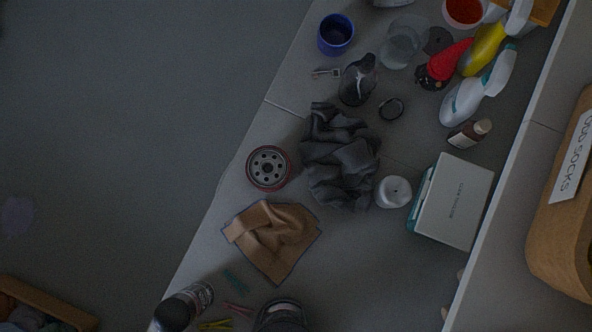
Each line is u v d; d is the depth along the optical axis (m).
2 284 1.628
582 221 0.349
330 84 1.029
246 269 0.948
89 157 1.898
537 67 1.049
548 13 0.955
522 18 0.801
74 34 1.998
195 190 1.883
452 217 0.855
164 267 1.821
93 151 1.903
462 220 0.855
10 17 2.005
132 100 1.949
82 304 1.788
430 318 0.939
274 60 2.000
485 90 0.806
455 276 0.956
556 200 0.407
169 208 1.866
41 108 1.932
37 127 1.916
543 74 0.498
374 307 0.940
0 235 1.830
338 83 1.030
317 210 0.975
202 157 1.910
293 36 2.023
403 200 0.915
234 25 2.026
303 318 0.803
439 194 0.863
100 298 1.793
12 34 1.991
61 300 1.780
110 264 1.819
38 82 1.953
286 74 1.031
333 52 0.997
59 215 1.850
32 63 1.968
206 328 0.914
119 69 1.974
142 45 1.997
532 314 0.441
